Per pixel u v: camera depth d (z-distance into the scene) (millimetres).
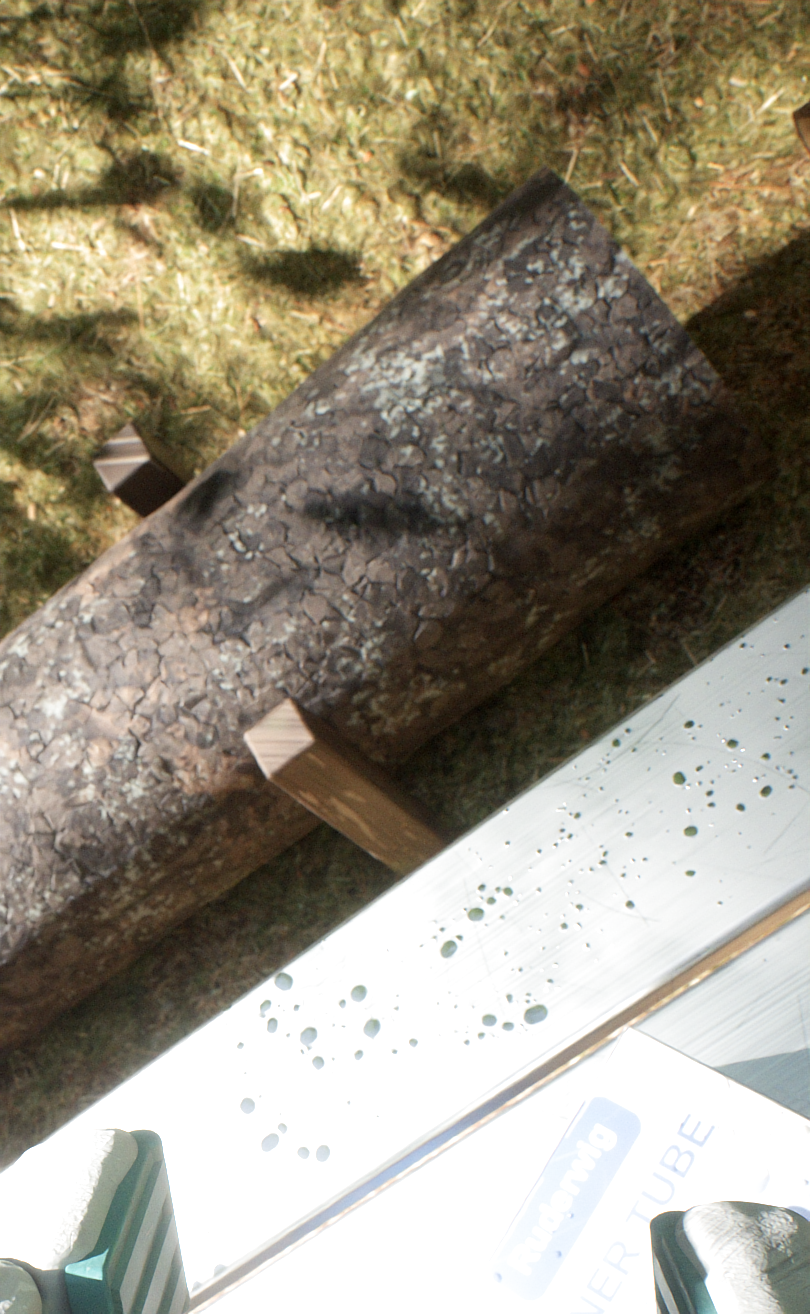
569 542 1242
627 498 1228
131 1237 170
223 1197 579
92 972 1435
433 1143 550
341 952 578
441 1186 540
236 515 1288
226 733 1307
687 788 529
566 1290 466
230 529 1288
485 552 1242
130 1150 179
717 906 516
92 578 1362
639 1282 456
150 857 1357
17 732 1351
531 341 1202
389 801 1317
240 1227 573
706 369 1182
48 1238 166
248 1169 577
